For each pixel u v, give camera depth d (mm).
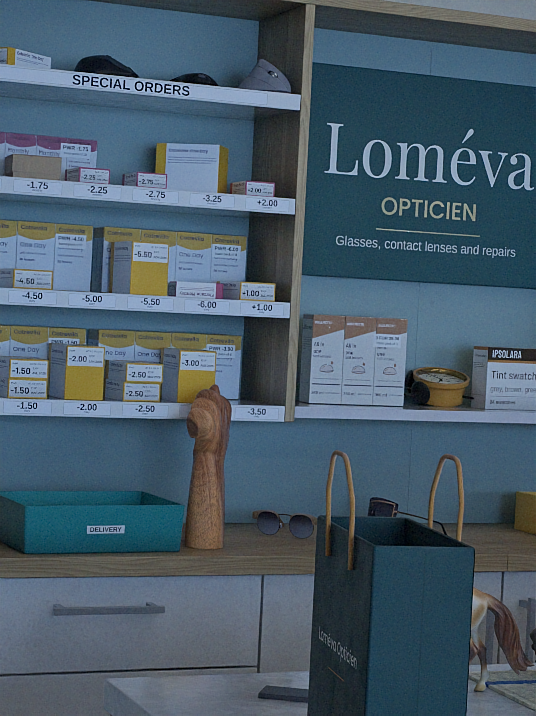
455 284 3664
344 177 3521
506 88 3656
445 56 3631
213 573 3019
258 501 3513
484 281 3656
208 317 3453
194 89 3163
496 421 3442
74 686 2946
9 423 3307
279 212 3239
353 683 1461
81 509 2959
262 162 3419
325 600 1568
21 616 2905
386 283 3602
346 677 1485
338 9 3287
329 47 3528
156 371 3182
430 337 3647
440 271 3615
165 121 3400
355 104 3523
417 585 1428
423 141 3586
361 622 1445
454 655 1437
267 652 3081
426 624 1431
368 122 3536
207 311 3192
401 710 1429
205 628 3034
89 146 3269
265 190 3253
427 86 3584
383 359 3442
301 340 3533
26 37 3286
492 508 3723
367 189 3542
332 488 3575
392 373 3449
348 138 3521
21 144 3219
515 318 3724
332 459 1536
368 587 1428
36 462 3331
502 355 3537
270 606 3079
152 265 3167
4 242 3209
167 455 3433
